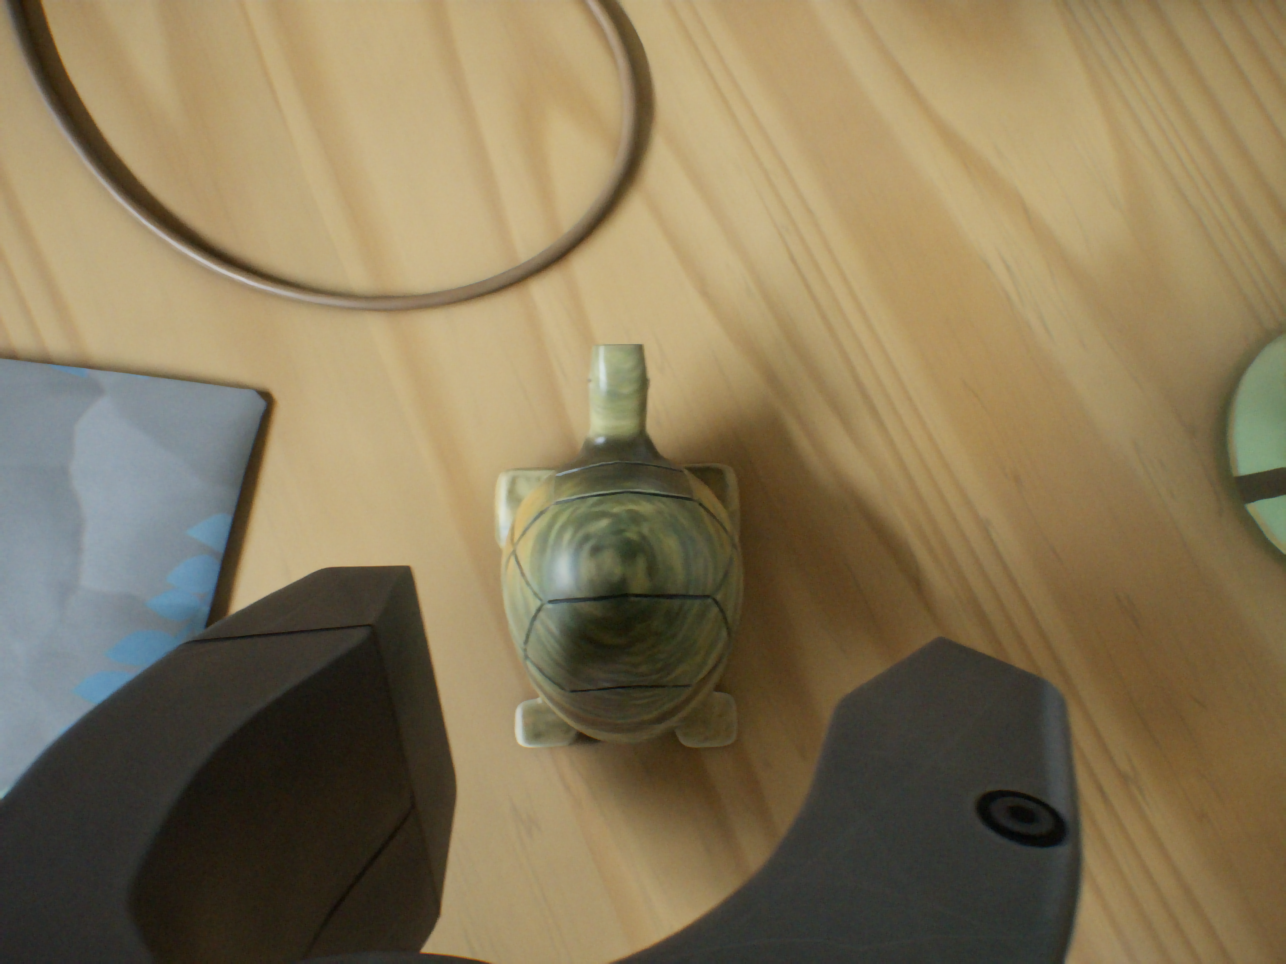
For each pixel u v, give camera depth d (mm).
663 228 229
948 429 225
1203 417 230
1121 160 242
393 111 230
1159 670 217
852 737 107
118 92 225
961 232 235
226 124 226
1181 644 219
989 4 248
